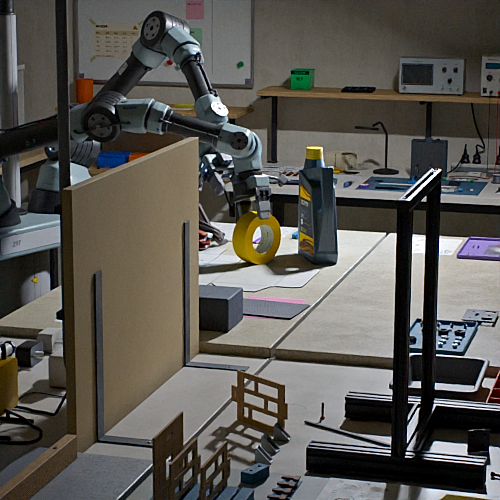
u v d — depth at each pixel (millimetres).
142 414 2793
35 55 6259
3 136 4089
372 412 2749
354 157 5832
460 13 5738
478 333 3290
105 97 3951
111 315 2675
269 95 5769
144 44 4279
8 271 4354
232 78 6028
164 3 6045
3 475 2317
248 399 2885
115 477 2413
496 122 5782
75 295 2505
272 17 5946
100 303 2611
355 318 3414
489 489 2423
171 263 2982
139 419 2764
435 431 2704
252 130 6061
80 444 2569
